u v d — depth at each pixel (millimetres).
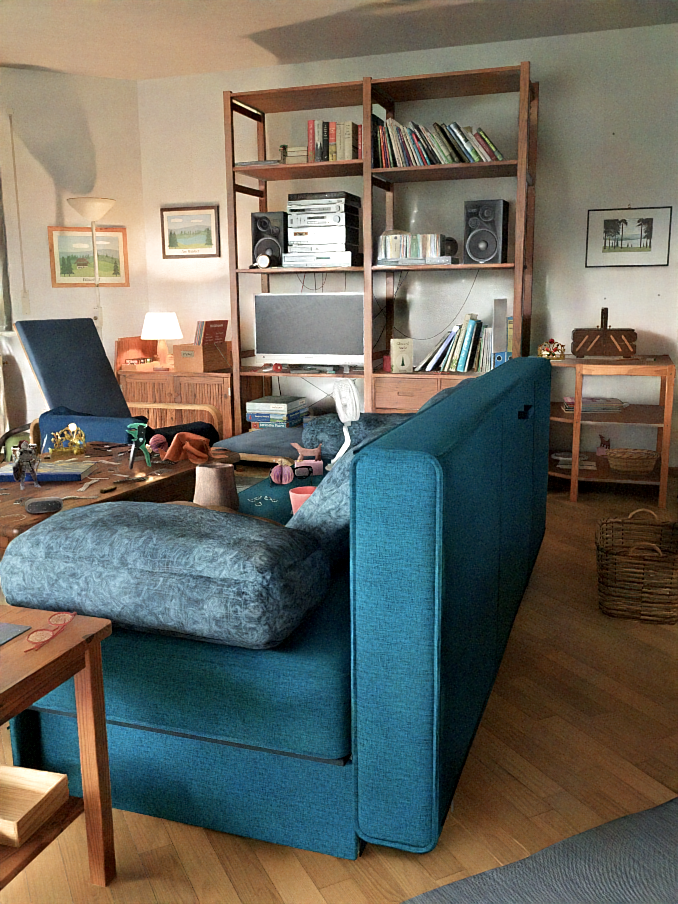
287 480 2892
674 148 4654
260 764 1614
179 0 4107
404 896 1545
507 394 2118
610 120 4732
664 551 3093
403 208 5205
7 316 5597
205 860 1649
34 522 2443
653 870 1596
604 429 5060
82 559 1624
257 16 4356
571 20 4476
